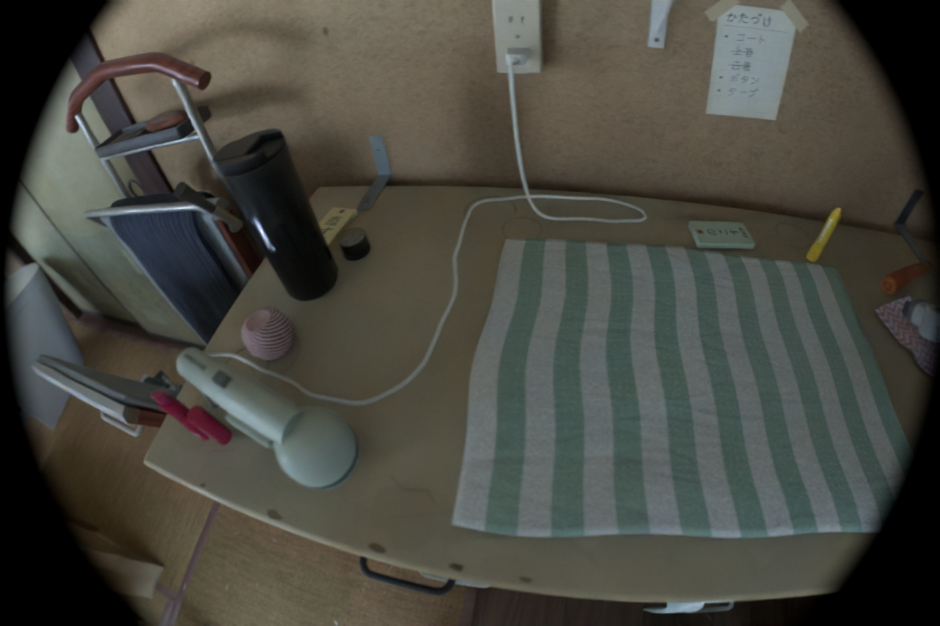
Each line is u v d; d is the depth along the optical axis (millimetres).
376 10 438
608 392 341
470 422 334
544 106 506
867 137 393
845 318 353
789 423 291
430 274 474
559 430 323
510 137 553
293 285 438
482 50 462
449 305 433
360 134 592
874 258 420
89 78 399
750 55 378
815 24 321
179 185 419
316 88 538
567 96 488
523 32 414
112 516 974
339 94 542
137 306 1327
